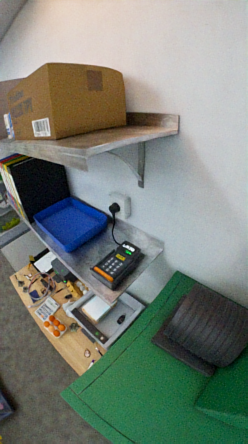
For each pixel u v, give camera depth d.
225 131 0.310
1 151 1.108
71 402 0.292
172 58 0.278
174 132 0.375
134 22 0.252
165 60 0.291
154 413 0.267
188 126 0.364
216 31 0.173
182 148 0.409
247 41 0.149
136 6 0.210
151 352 0.417
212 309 0.332
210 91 0.278
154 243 0.673
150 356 0.407
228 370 0.269
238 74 0.213
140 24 0.250
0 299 1.861
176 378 0.344
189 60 0.259
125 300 0.991
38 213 0.804
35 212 0.818
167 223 0.581
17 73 0.726
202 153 0.379
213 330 0.298
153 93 0.370
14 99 0.344
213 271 0.534
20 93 0.311
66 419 0.844
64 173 0.865
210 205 0.435
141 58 0.322
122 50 0.332
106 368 0.382
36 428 0.700
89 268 0.598
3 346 1.362
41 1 0.286
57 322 0.967
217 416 0.183
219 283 0.537
